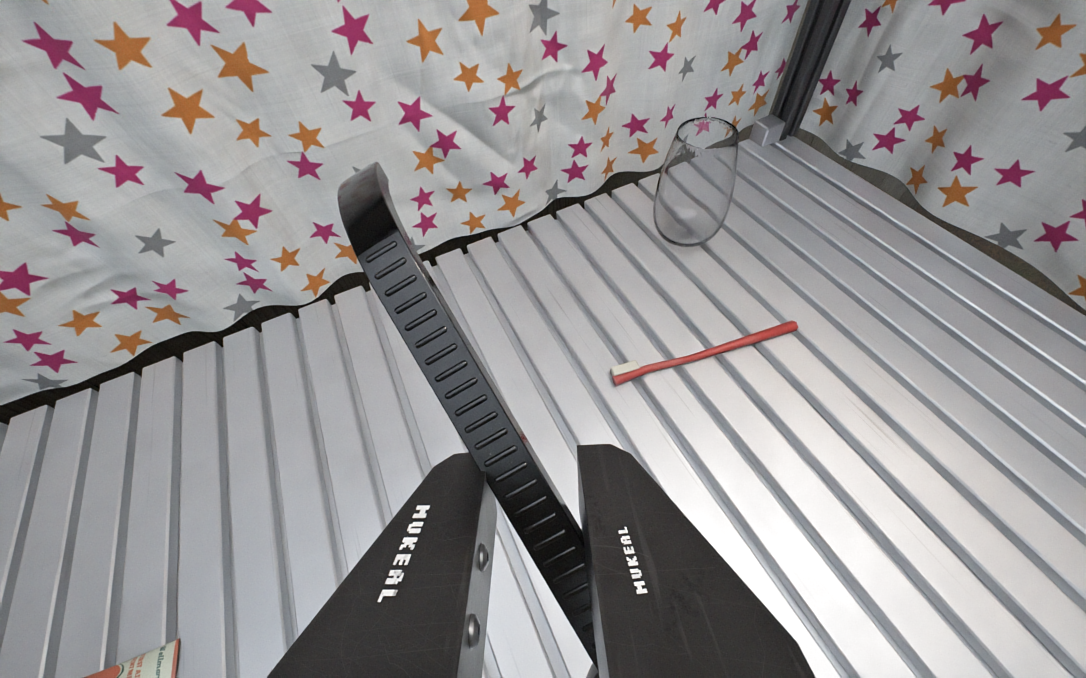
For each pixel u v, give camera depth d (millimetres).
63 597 341
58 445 412
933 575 300
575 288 477
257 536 349
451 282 495
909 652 281
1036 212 427
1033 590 291
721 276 470
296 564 335
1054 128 390
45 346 414
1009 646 275
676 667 74
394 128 414
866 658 277
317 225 457
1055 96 379
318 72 353
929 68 462
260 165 391
